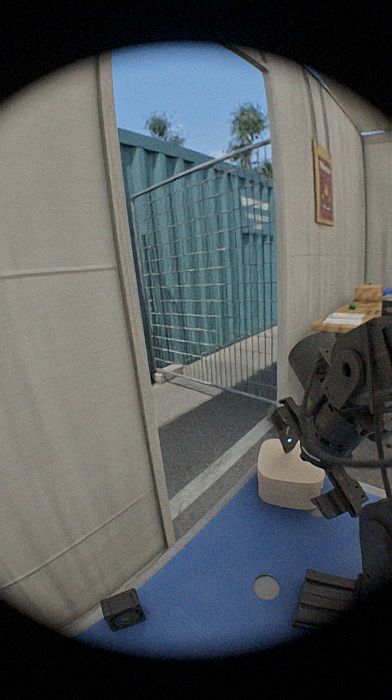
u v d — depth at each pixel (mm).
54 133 558
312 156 1602
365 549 190
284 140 1313
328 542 320
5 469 586
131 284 753
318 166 1640
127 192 2400
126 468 851
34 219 566
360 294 2087
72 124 582
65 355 664
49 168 568
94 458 761
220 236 3447
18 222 543
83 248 660
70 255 639
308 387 234
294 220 1484
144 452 898
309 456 310
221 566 311
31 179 545
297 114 1405
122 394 804
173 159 2718
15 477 604
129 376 814
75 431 709
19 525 618
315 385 275
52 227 598
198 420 2034
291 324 1617
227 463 1550
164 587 291
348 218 2321
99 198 668
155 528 988
